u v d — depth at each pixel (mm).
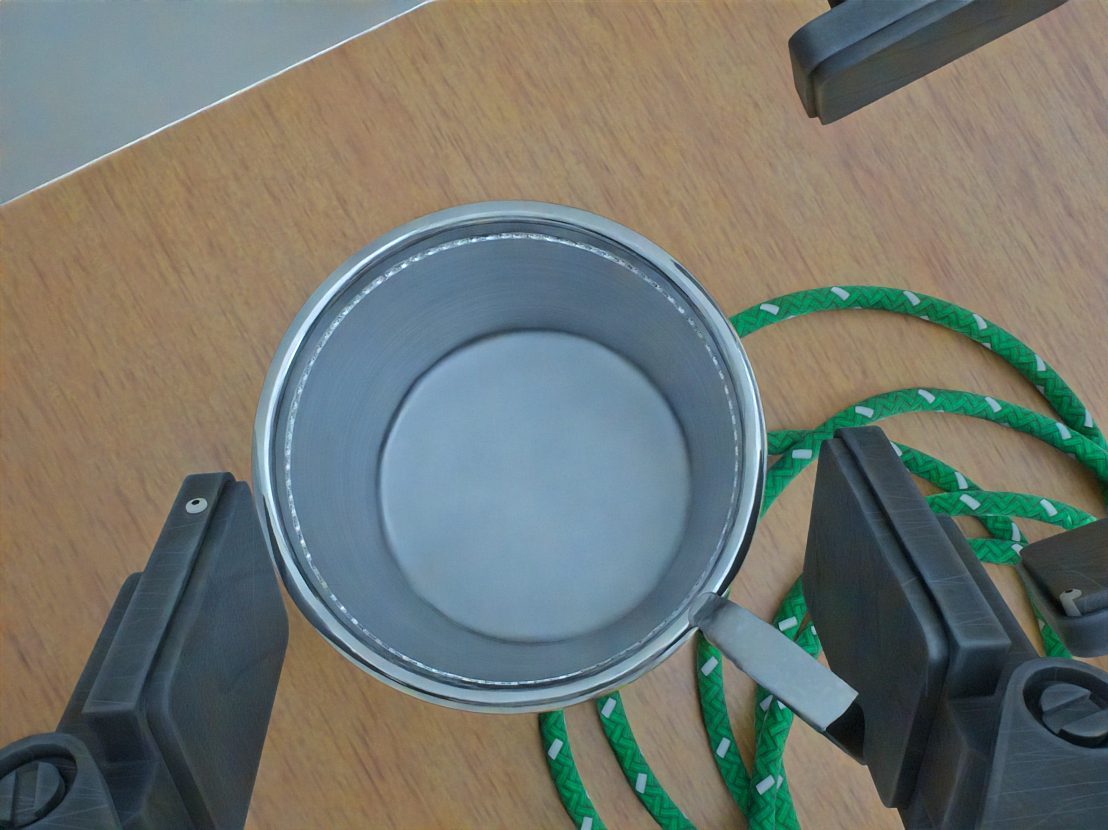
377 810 221
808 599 136
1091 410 254
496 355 202
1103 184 261
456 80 242
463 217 142
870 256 251
